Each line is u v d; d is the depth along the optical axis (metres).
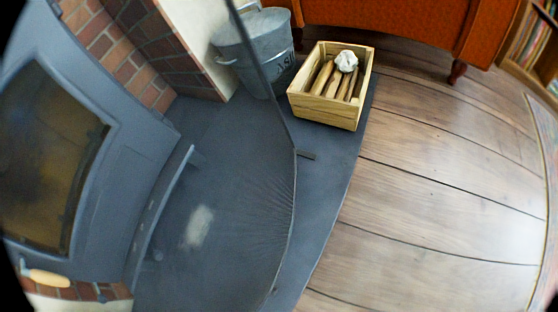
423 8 0.252
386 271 0.262
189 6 0.302
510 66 0.325
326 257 0.305
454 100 0.385
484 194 0.254
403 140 0.376
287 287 0.286
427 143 0.356
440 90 0.411
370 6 0.323
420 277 0.233
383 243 0.290
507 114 0.303
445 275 0.214
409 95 0.428
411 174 0.337
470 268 0.194
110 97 0.175
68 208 0.144
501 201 0.224
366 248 0.295
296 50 0.616
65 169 0.233
